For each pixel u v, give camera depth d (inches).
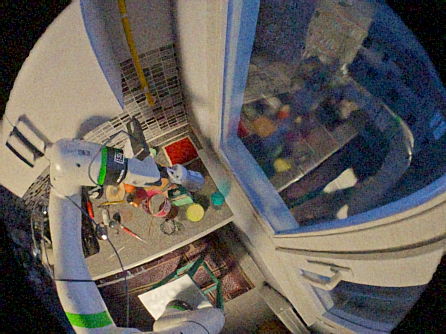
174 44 18.97
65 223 8.05
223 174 31.29
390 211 5.46
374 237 6.27
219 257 58.24
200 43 13.37
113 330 4.52
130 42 13.32
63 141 7.58
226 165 30.14
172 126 36.26
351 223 8.71
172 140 38.41
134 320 39.30
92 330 3.15
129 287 47.46
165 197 23.54
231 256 58.70
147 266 53.42
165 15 13.47
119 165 12.22
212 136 29.09
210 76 17.23
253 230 27.16
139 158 11.74
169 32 16.54
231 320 45.70
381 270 4.96
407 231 3.80
